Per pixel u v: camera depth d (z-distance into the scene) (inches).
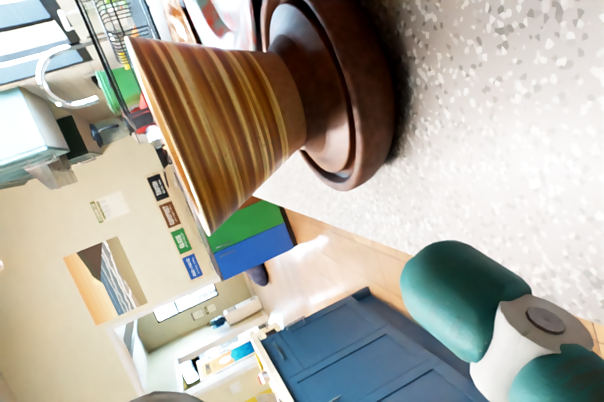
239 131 7.11
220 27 15.63
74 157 137.52
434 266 3.58
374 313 110.04
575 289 5.65
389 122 7.58
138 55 6.63
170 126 6.38
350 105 7.49
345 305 120.14
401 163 8.44
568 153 4.95
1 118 82.98
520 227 6.14
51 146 91.14
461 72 6.01
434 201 7.90
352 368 92.25
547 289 6.12
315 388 90.18
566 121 4.82
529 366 2.88
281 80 7.75
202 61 7.13
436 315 3.49
